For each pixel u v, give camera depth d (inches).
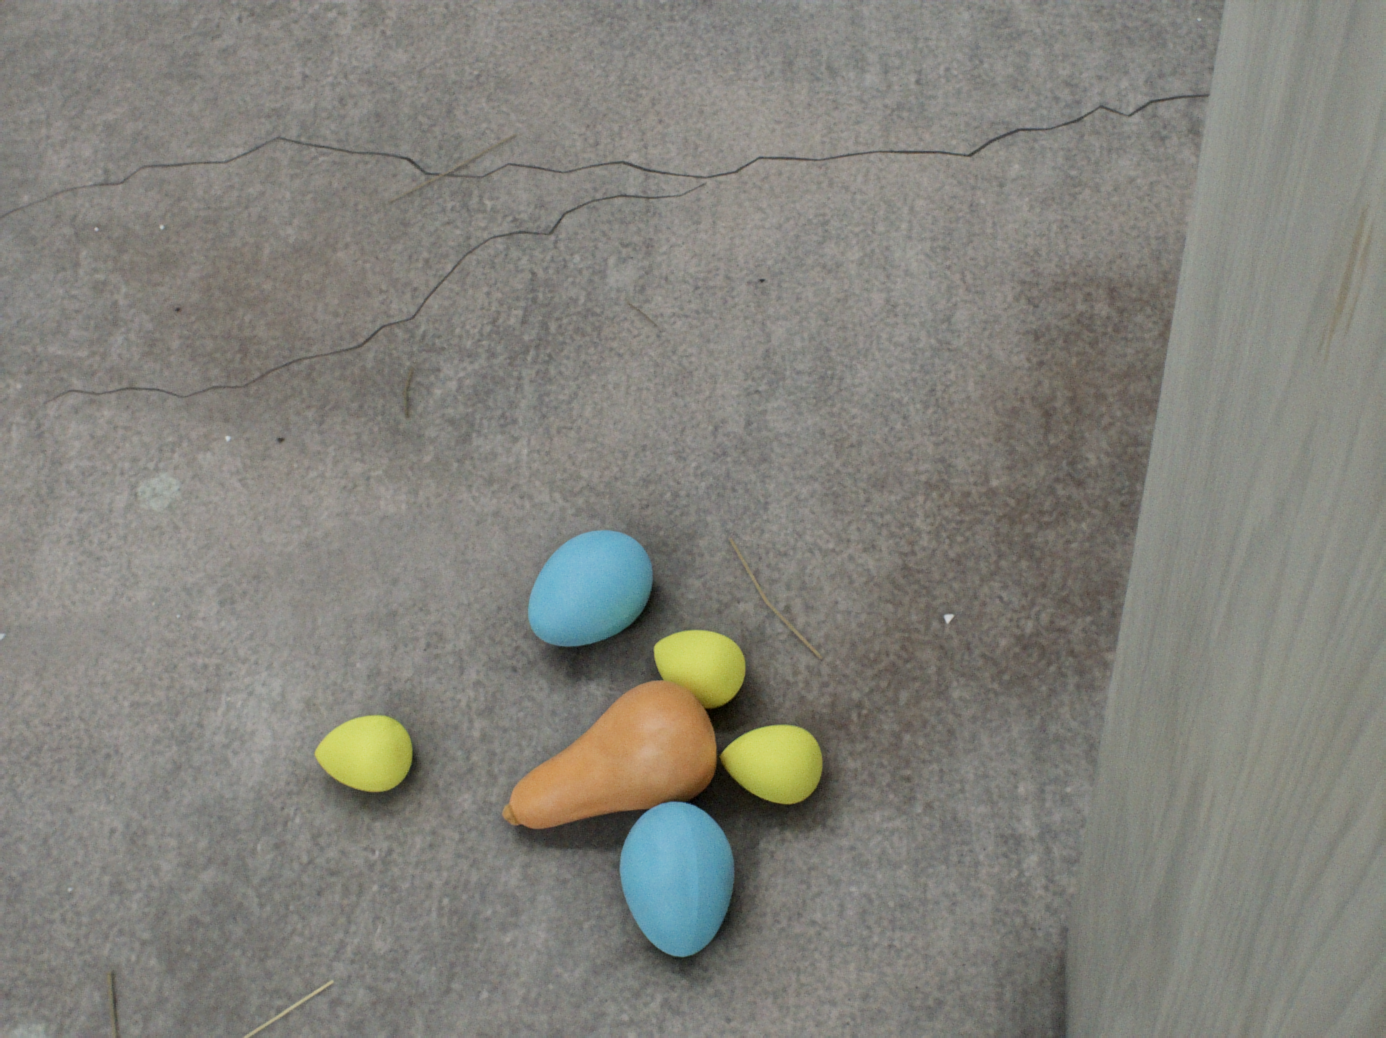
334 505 47.19
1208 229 18.65
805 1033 39.43
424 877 41.99
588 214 51.13
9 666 45.76
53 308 51.32
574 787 41.04
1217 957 16.21
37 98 55.45
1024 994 39.39
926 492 45.73
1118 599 43.78
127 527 47.47
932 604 44.19
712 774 41.49
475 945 41.08
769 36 53.79
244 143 53.69
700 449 46.98
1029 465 45.83
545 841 42.15
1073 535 44.74
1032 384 46.99
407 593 45.71
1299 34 13.47
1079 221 49.41
